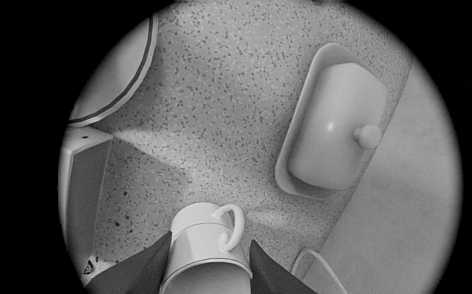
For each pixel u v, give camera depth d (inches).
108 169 5.86
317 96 6.82
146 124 5.80
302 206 9.64
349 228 10.44
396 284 7.33
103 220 6.41
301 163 7.09
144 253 3.76
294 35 6.23
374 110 6.37
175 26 4.92
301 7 5.84
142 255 3.67
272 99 6.94
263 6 5.47
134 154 6.01
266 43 6.05
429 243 6.63
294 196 9.18
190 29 5.11
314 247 11.36
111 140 5.47
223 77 6.06
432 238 6.57
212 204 7.47
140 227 7.06
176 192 7.06
